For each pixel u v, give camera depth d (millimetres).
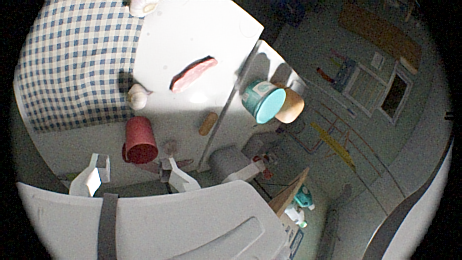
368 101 792
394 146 549
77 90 115
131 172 359
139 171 385
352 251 305
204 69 295
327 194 1166
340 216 864
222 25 241
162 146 389
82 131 163
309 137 1392
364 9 434
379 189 551
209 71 318
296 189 563
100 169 53
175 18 174
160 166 99
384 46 455
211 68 315
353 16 599
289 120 527
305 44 1276
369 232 311
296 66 1431
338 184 1074
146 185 563
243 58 351
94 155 55
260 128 786
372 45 610
